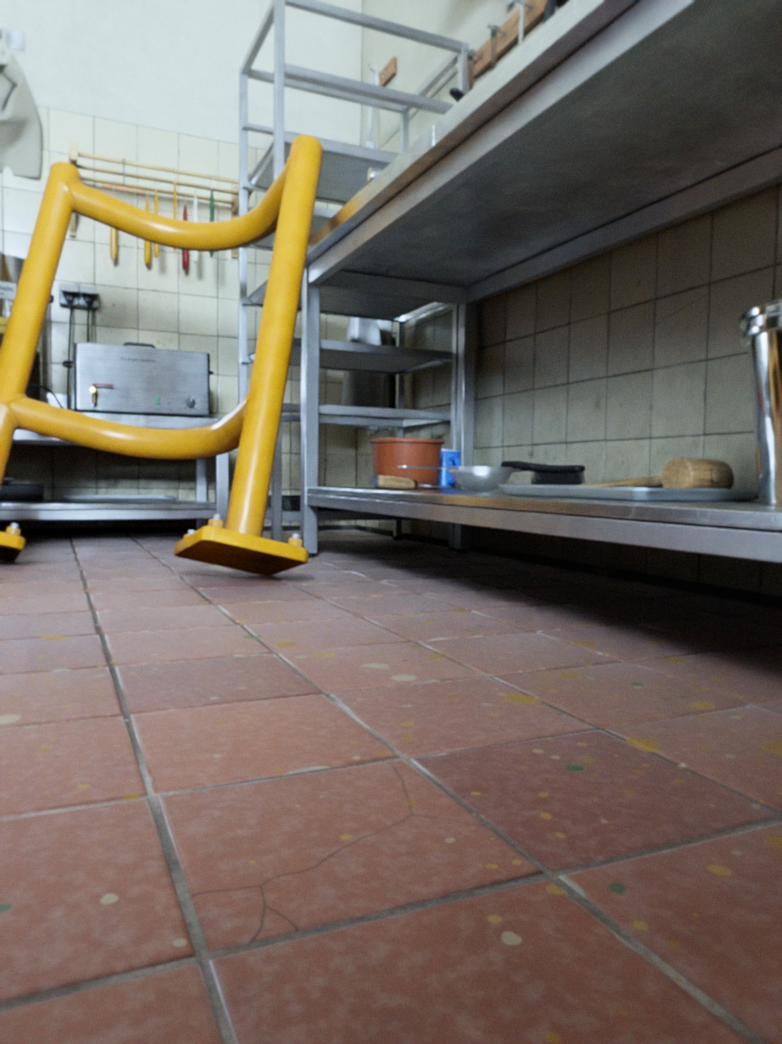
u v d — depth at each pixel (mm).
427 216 1699
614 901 416
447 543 2588
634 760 627
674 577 1646
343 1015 324
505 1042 310
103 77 2839
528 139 1307
